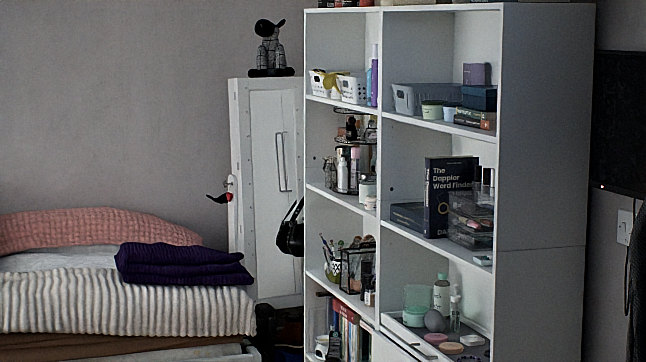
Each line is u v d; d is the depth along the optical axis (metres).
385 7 3.216
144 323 4.326
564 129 2.609
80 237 4.818
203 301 4.418
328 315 4.173
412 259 3.400
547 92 2.578
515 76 2.543
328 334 4.185
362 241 3.944
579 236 2.670
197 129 5.324
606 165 2.460
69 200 5.169
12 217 4.808
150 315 4.336
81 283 4.352
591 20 2.588
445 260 3.440
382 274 3.374
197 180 5.364
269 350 4.896
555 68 2.575
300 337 5.088
